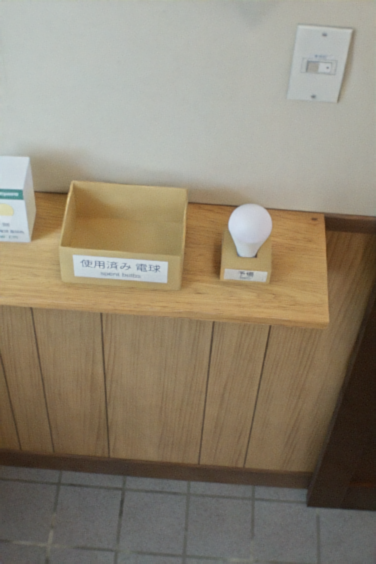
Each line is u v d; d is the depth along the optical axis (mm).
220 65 1205
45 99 1268
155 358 1744
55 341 1722
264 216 1250
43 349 1745
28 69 1229
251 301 1292
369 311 1514
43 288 1291
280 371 1752
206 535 2031
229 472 2068
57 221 1372
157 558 1992
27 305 1288
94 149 1336
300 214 1402
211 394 1830
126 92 1251
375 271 1508
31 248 1337
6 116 1297
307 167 1337
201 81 1228
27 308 1647
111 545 2007
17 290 1287
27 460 2087
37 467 2111
